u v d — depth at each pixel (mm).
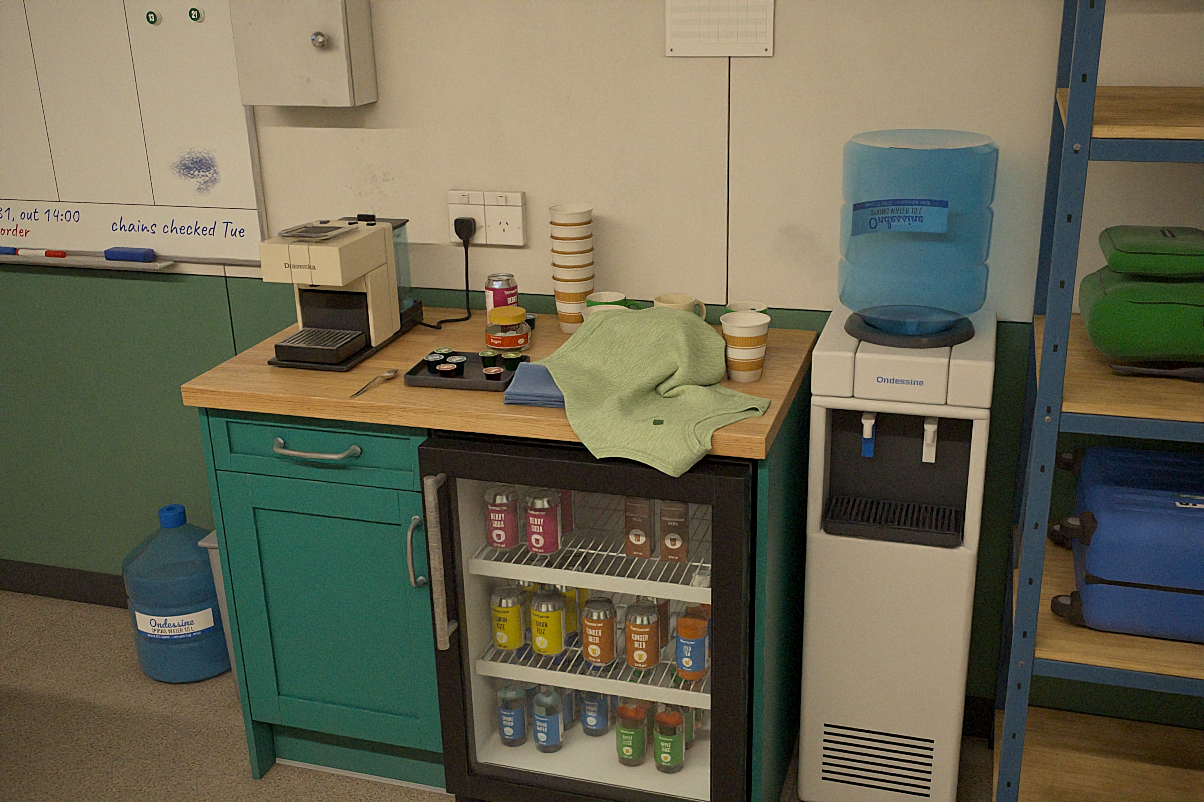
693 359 2176
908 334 2207
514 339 2428
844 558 2307
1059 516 2518
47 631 3273
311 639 2493
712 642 2131
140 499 3234
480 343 2511
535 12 2485
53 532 3367
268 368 2395
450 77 2585
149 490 3214
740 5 2355
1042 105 2264
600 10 2445
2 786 2664
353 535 2373
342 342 2380
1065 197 1812
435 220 2707
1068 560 2359
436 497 2131
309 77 2547
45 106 2890
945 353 2152
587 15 2456
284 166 2773
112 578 3349
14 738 2827
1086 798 2382
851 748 2443
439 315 2710
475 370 2342
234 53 2698
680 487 2044
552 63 2510
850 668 2382
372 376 2334
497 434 2147
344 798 2596
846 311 2410
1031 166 2306
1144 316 1946
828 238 2464
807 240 2478
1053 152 2250
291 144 2749
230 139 2774
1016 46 2244
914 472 2327
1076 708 2651
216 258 2887
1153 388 1962
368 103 2660
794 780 2613
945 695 2342
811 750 2472
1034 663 2080
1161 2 2151
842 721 2428
